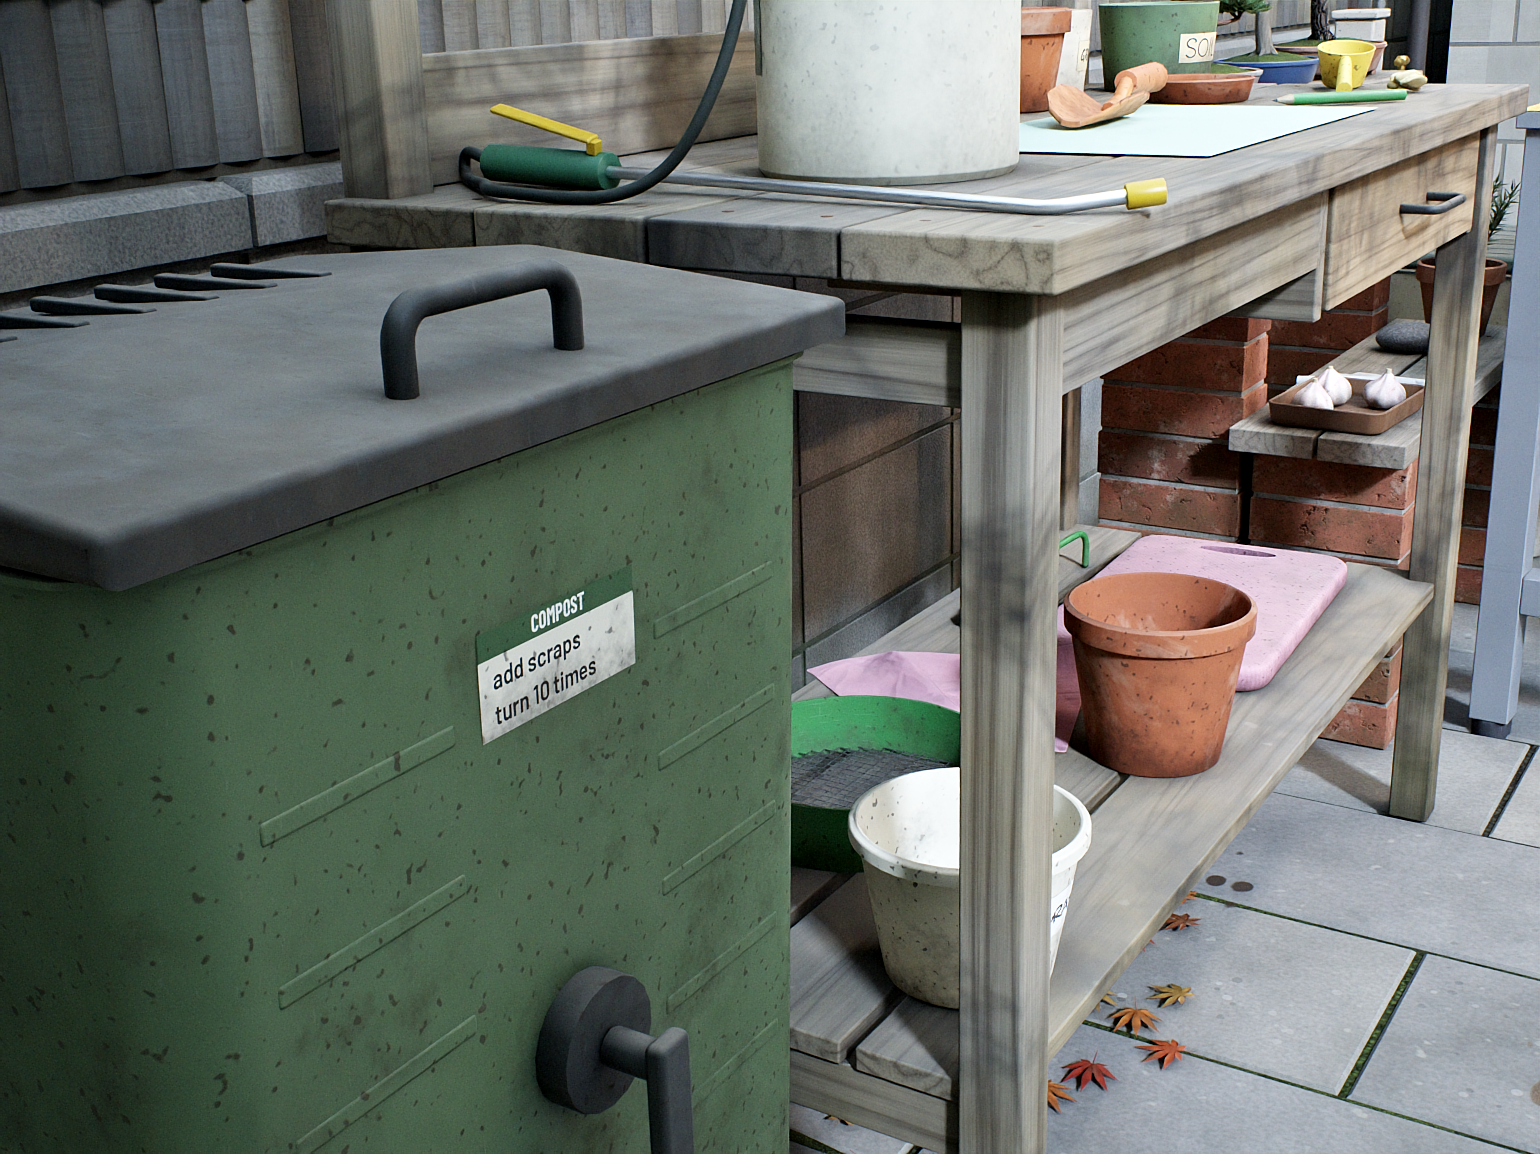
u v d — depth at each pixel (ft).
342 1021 2.384
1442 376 6.538
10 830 2.204
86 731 2.064
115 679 2.039
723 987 3.233
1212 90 5.837
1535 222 7.137
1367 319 9.276
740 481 3.001
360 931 2.385
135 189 4.336
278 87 4.674
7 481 2.033
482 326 2.817
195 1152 2.260
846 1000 4.146
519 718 2.596
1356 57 6.271
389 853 2.408
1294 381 9.570
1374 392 7.635
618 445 2.694
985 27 3.882
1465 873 6.662
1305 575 6.618
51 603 2.017
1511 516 7.502
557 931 2.767
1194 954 6.181
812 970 4.275
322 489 2.141
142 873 2.123
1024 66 5.671
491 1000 2.654
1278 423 7.514
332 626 2.247
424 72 4.106
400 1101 2.513
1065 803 4.232
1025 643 3.417
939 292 5.431
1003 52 3.946
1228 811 5.007
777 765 3.267
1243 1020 5.787
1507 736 7.817
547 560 2.594
